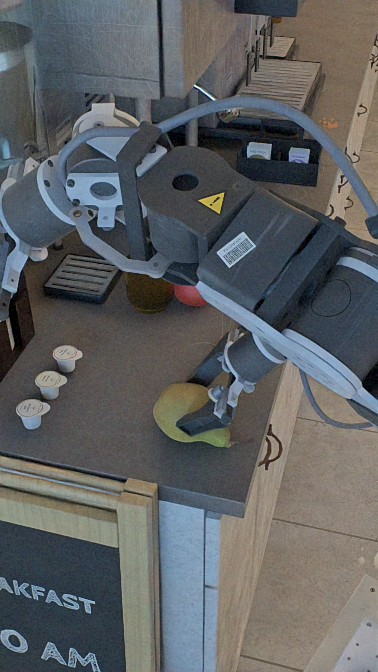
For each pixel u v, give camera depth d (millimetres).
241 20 1735
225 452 972
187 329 1176
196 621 1100
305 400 2367
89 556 985
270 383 1075
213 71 1582
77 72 1215
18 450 977
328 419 928
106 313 1210
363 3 2625
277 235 466
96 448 979
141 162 501
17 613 1109
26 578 1053
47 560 1016
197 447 979
